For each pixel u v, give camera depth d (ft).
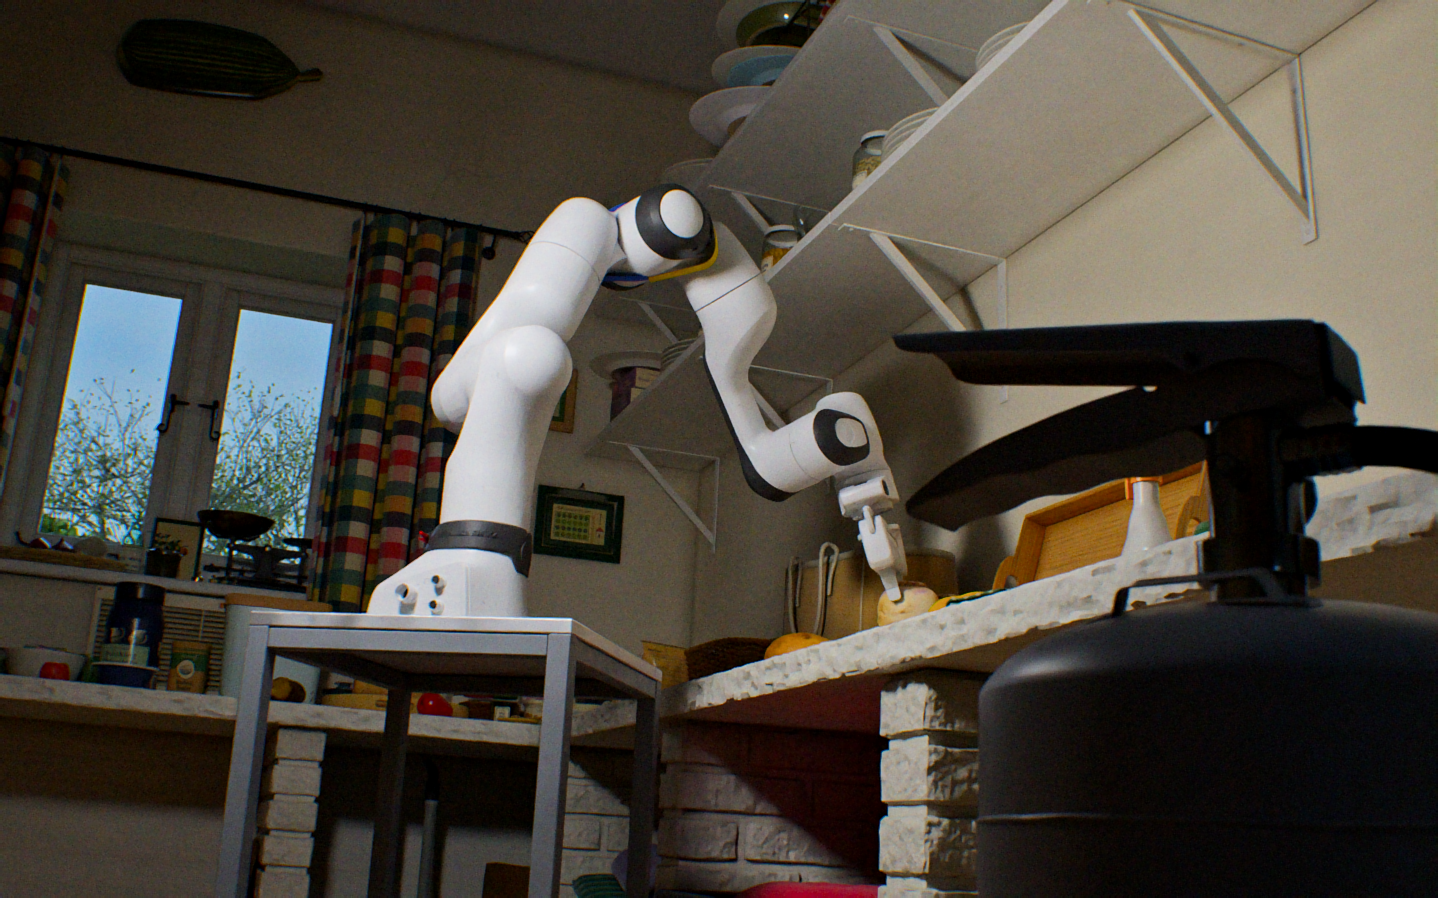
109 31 12.038
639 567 12.519
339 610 11.005
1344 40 5.608
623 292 12.412
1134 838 1.318
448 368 5.772
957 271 8.276
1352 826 1.230
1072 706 1.408
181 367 12.331
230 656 10.007
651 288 12.291
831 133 9.483
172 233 11.934
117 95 11.920
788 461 6.520
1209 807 1.281
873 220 7.674
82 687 8.786
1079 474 1.818
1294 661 1.287
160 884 10.469
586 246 5.901
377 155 12.640
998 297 8.059
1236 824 1.264
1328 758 1.252
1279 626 1.330
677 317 12.931
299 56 12.616
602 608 12.299
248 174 12.163
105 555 11.162
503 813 11.535
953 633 4.361
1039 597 3.931
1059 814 1.392
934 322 8.822
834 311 8.988
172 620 10.946
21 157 11.065
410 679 6.036
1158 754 1.323
